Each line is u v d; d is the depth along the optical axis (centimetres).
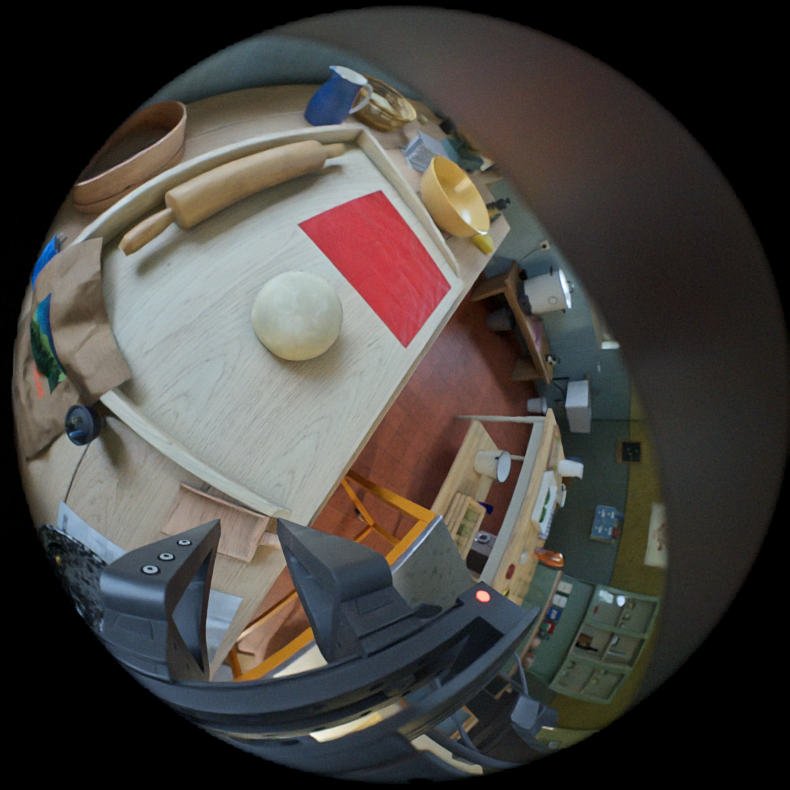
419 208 42.4
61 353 7.1
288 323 21.8
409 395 149.6
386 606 5.0
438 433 167.5
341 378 32.3
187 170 13.5
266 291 21.0
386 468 135.1
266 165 19.1
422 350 46.4
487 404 218.0
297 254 27.8
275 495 25.3
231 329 22.7
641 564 130.0
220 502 19.9
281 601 71.0
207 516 20.5
